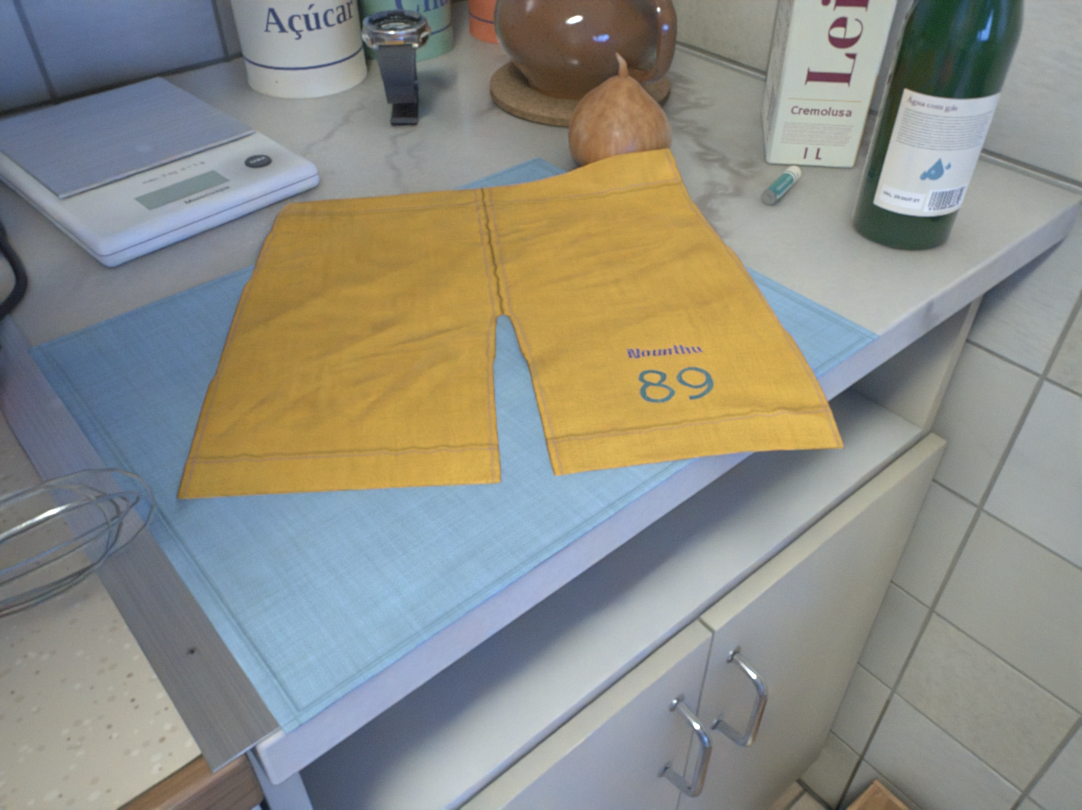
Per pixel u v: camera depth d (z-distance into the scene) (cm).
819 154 62.4
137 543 37.3
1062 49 58.0
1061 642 78.3
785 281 52.2
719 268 52.5
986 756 91.8
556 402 43.5
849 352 46.7
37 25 69.2
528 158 64.6
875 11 55.9
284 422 42.5
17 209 59.1
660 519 68.6
